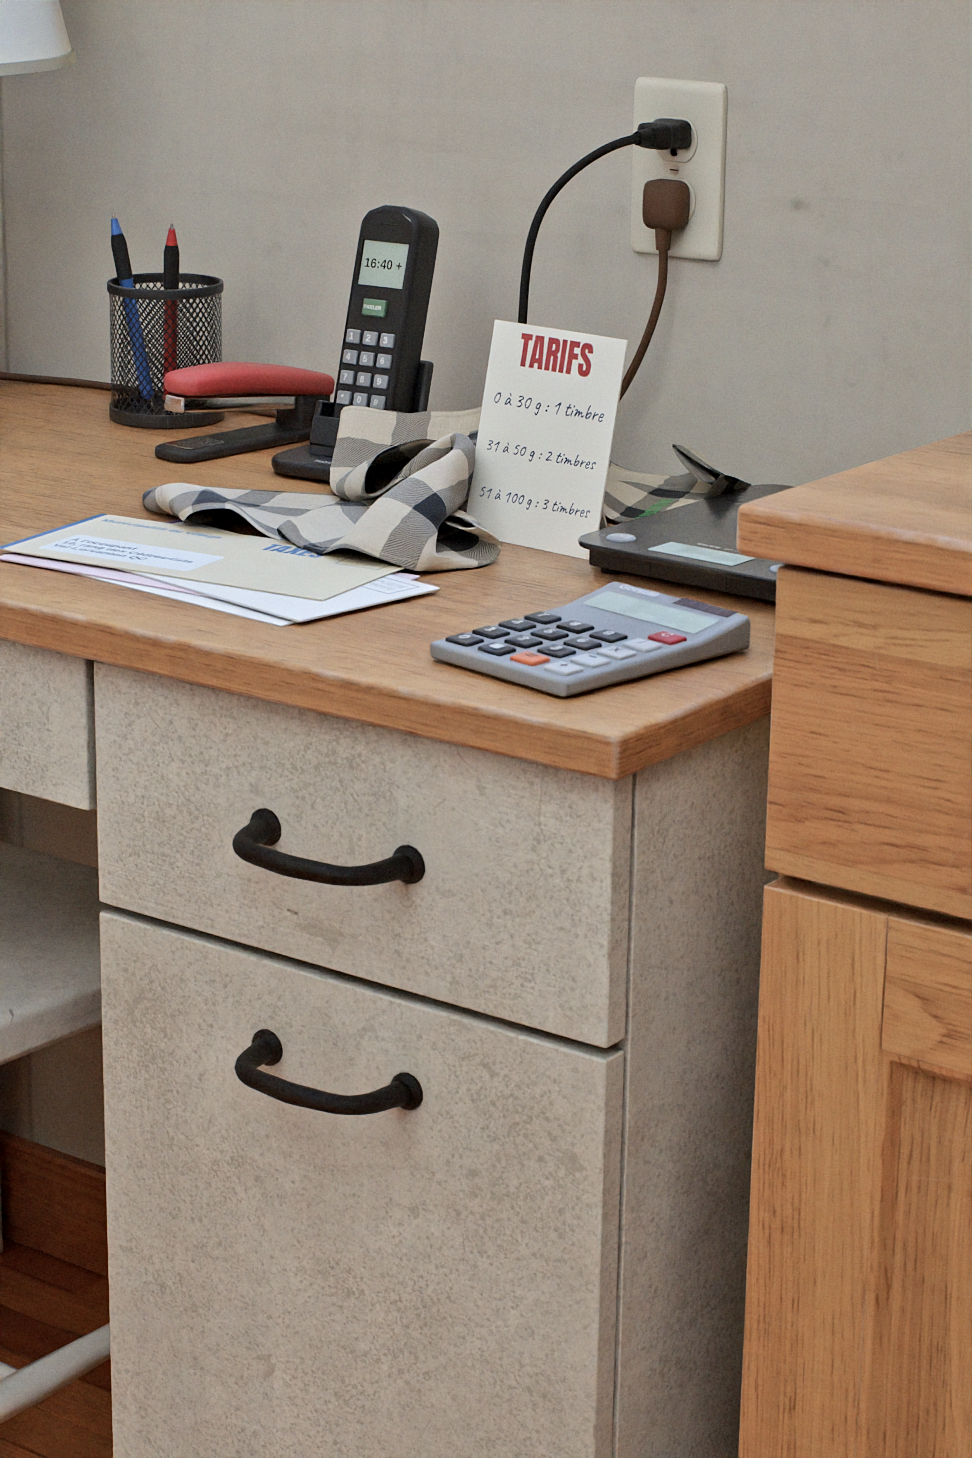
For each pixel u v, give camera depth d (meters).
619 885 1.537
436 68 2.098
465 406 2.148
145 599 1.722
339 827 1.628
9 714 1.758
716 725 1.562
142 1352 1.814
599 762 1.497
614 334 2.061
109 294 2.322
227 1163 1.736
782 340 1.986
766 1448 1.611
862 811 1.487
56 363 2.371
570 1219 1.595
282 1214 1.719
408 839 1.602
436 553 1.812
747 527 1.476
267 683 1.613
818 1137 1.546
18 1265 2.581
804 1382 1.586
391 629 1.669
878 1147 1.527
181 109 2.239
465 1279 1.648
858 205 1.931
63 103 2.306
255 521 1.858
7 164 2.354
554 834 1.544
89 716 1.724
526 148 2.069
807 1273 1.569
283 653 1.620
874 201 1.923
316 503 1.946
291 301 2.219
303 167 2.185
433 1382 1.680
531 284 2.092
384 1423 1.709
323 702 1.593
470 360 2.137
